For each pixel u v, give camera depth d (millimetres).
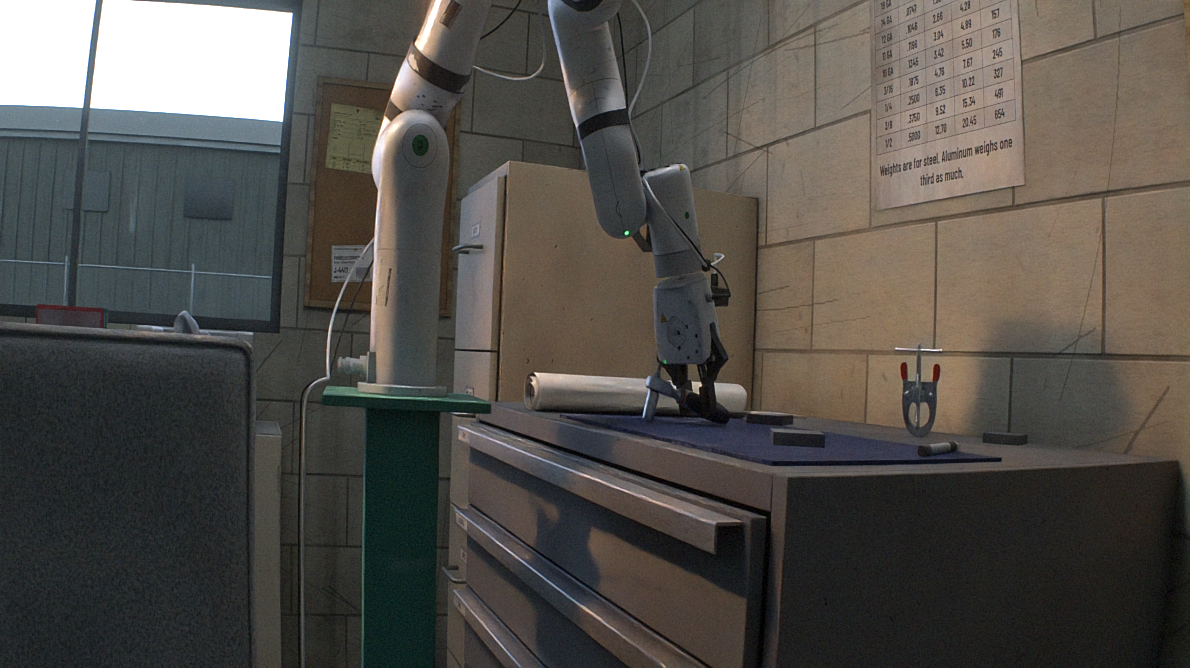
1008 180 1400
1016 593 907
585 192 2008
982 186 1462
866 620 820
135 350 897
